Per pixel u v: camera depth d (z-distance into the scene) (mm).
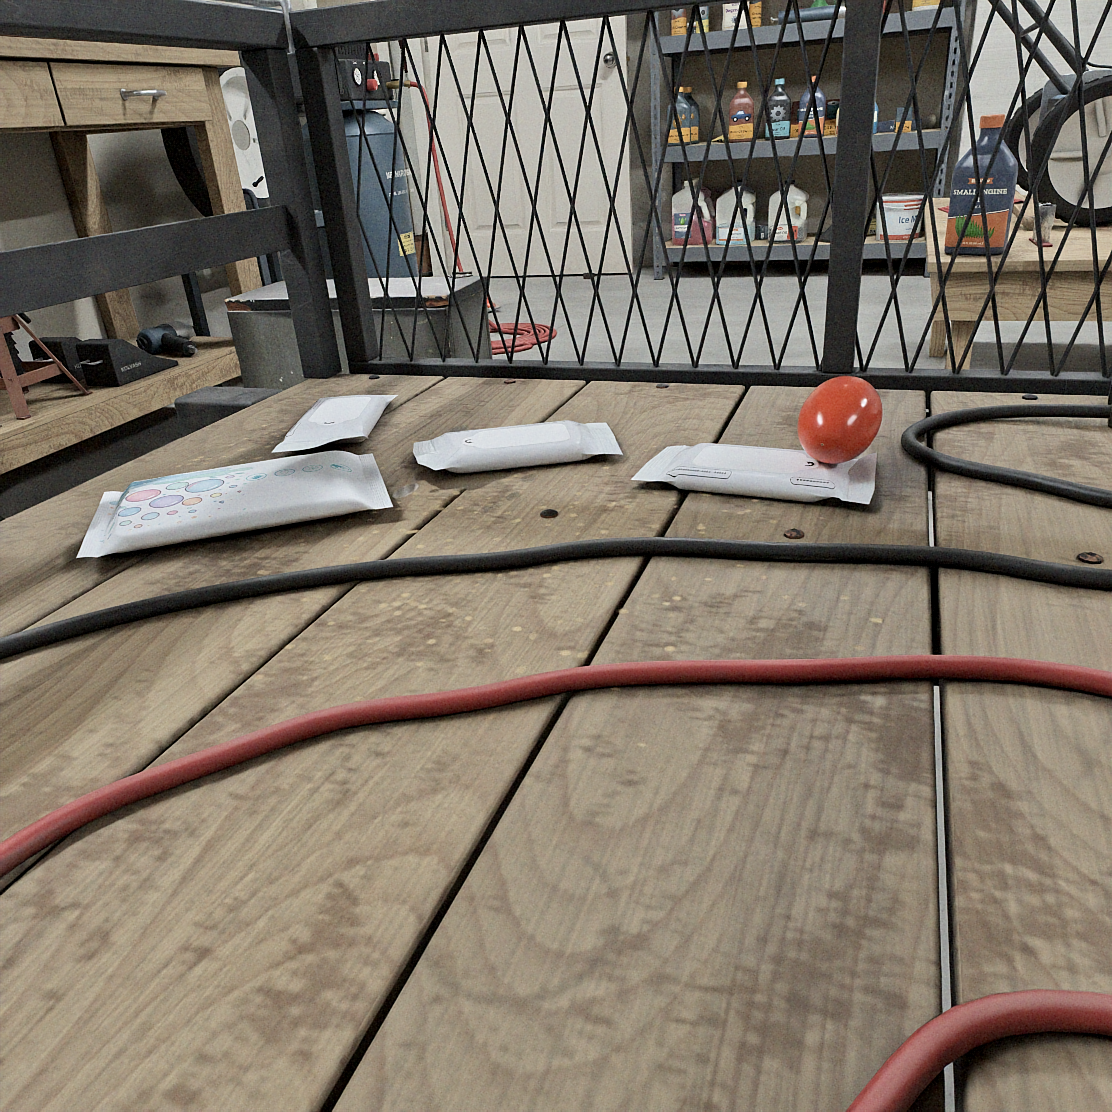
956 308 1628
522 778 352
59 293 633
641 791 328
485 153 4209
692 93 4100
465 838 312
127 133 2569
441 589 483
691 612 444
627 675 384
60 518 615
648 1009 248
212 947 276
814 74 3906
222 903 292
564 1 728
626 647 418
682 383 834
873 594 448
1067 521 509
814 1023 241
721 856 297
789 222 749
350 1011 253
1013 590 443
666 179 4300
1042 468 583
